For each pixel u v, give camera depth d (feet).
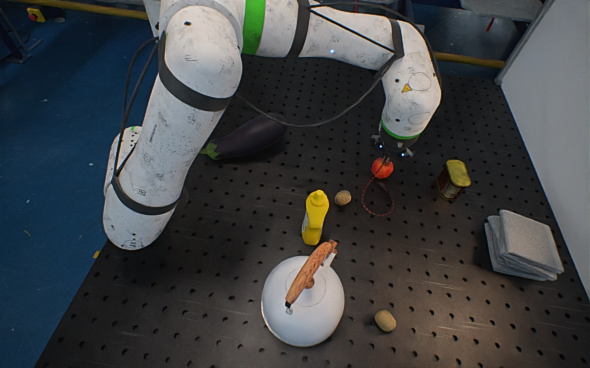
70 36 9.333
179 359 2.270
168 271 2.656
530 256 2.573
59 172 6.309
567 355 2.427
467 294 2.675
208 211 3.033
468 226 3.089
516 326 2.538
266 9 1.726
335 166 3.469
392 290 2.661
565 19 3.497
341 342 2.396
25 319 4.656
